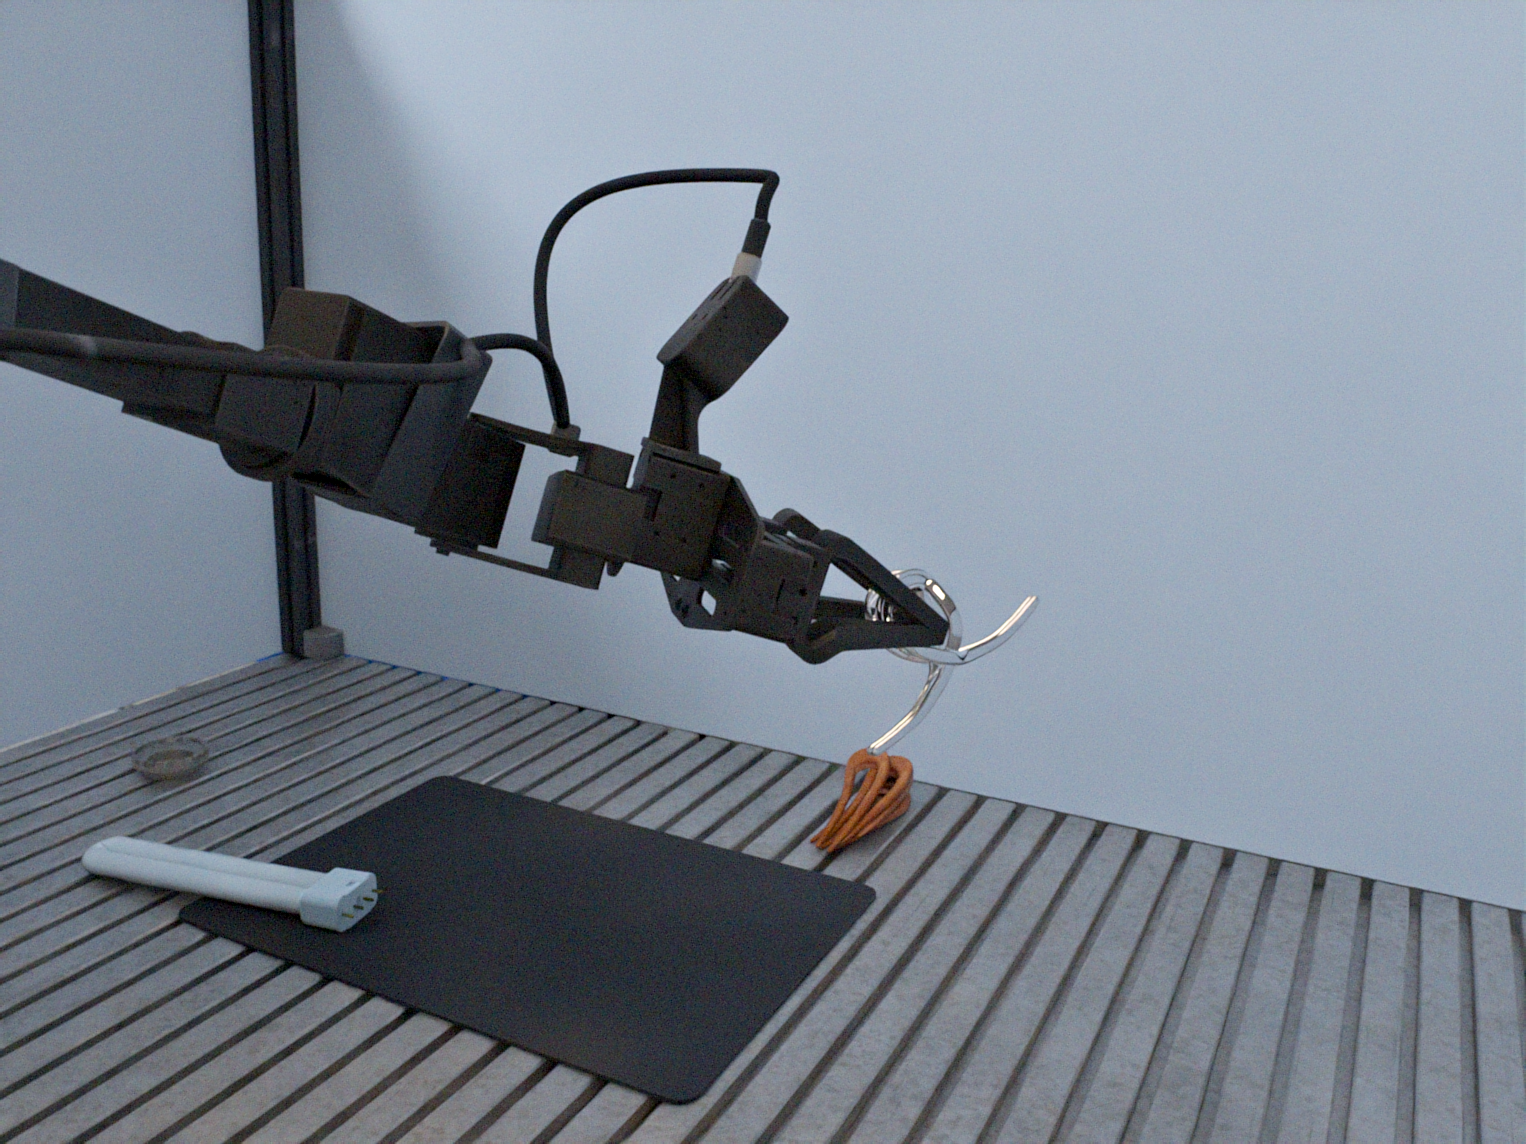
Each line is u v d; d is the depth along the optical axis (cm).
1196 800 96.5
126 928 80.0
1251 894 89.3
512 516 119.4
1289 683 91.7
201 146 115.3
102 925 80.4
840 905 85.8
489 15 109.4
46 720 109.5
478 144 112.6
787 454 105.6
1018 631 100.0
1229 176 86.5
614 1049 69.8
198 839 92.1
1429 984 78.6
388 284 120.3
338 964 76.8
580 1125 64.1
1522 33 77.3
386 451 46.0
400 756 108.7
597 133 107.2
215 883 82.5
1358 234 83.7
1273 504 89.7
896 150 96.3
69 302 34.7
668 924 82.7
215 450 121.7
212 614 124.1
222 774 103.9
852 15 95.6
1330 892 89.9
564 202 110.0
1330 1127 67.2
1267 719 92.9
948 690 103.6
